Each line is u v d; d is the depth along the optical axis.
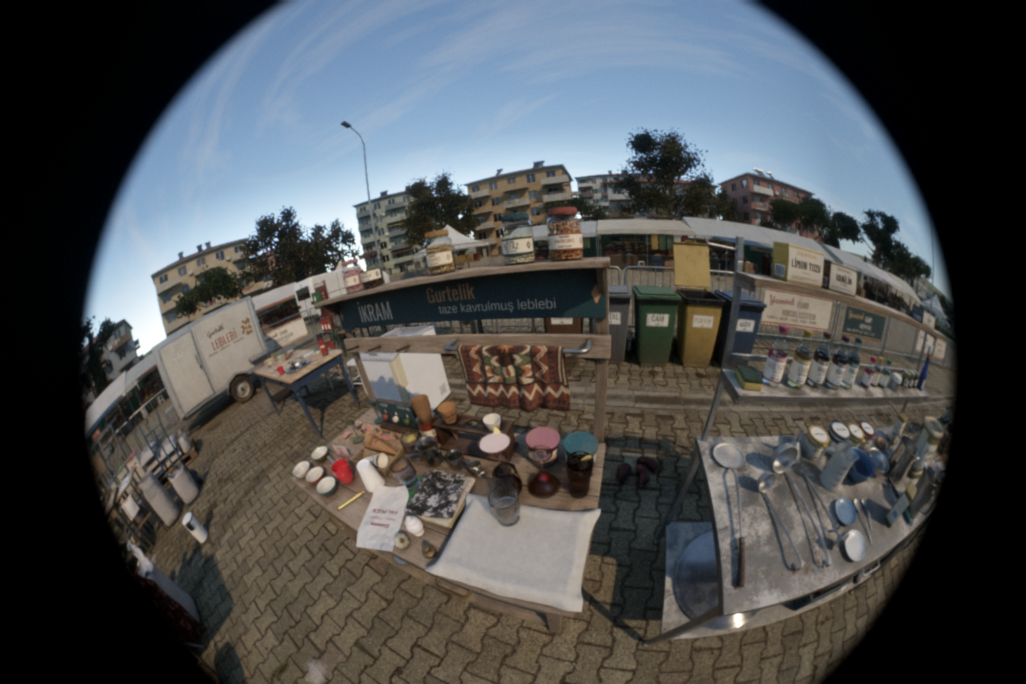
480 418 1.002
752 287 0.462
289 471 1.845
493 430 0.926
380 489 0.836
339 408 2.898
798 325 2.701
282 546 1.106
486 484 0.855
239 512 1.255
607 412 2.306
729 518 0.498
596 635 0.745
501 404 0.899
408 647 0.703
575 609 0.424
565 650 0.700
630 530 1.248
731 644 0.442
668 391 2.445
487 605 0.825
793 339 3.061
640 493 1.467
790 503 0.438
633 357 3.228
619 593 0.923
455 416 0.994
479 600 0.848
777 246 0.411
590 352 0.802
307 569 1.005
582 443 0.842
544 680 0.568
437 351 1.005
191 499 1.082
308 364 2.285
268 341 5.306
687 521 1.190
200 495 1.232
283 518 1.340
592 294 0.726
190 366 2.220
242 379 3.343
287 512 1.402
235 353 3.253
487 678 0.587
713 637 0.528
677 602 0.664
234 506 1.295
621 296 2.671
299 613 0.698
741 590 0.308
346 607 0.844
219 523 1.052
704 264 2.683
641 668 0.527
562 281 0.738
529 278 0.766
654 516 1.289
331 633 0.660
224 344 2.987
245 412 3.026
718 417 1.931
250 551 0.958
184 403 2.056
